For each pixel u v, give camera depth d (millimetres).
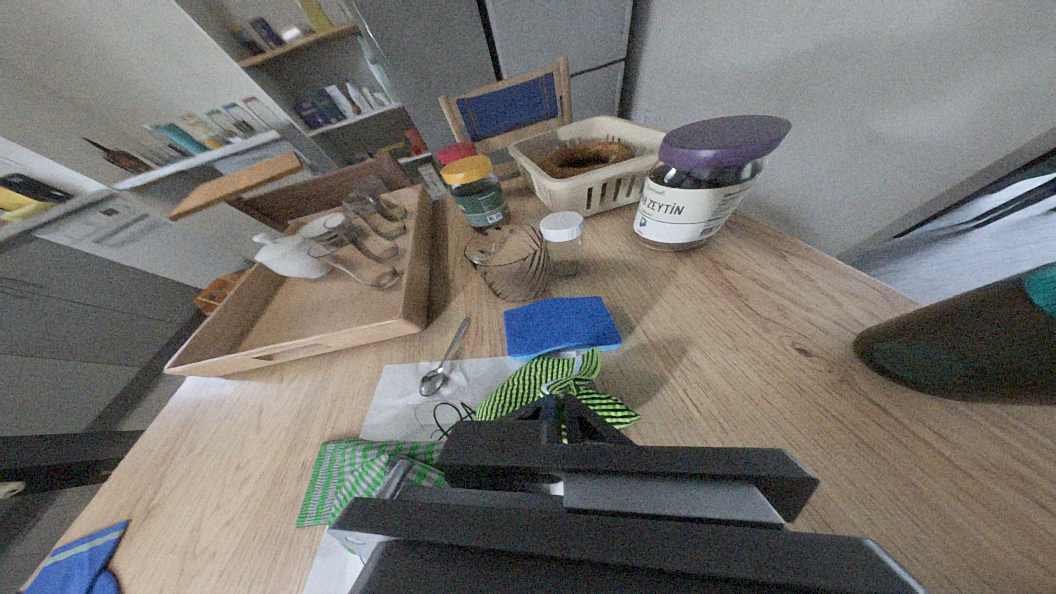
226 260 1947
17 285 1116
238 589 157
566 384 128
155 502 209
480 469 60
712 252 249
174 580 168
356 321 298
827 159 752
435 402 210
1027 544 105
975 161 528
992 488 116
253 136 1435
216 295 1838
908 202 635
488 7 1074
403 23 1092
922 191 607
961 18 486
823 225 823
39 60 1302
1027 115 462
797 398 155
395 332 258
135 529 197
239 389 275
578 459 56
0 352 1029
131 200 1550
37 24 1203
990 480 118
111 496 222
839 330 176
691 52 1030
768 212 976
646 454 55
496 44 1184
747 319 196
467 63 1244
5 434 980
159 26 1265
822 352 169
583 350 211
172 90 1480
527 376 184
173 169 1445
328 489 180
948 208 816
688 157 174
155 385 1410
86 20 1215
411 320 247
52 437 802
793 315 190
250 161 1491
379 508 52
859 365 159
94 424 1196
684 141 179
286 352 290
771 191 937
